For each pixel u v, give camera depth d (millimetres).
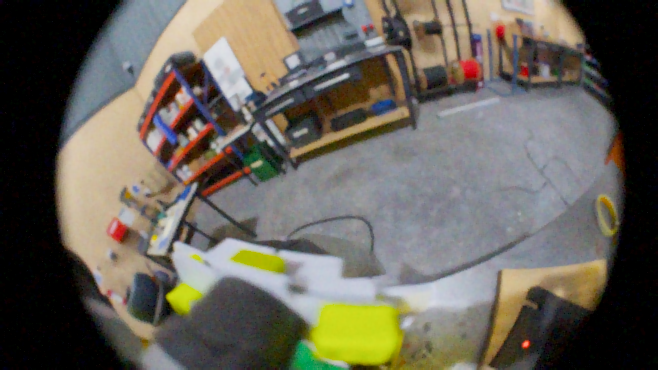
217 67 1564
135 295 274
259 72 1758
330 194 1472
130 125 1302
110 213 843
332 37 1360
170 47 1119
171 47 1128
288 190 1750
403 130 1659
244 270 64
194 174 2261
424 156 1326
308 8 1009
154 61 1137
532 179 724
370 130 1884
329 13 1100
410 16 1330
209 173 3126
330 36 1392
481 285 132
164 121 1419
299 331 57
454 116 1494
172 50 1172
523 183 757
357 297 70
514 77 1128
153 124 1756
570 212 90
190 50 1199
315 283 75
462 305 129
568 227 85
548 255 93
